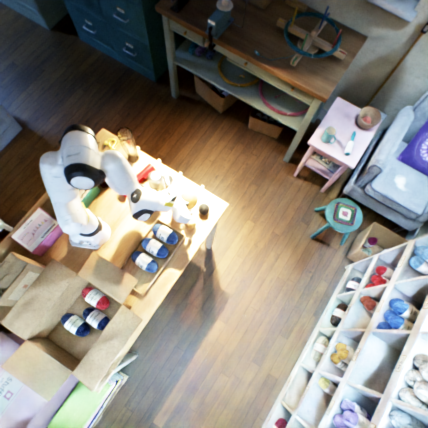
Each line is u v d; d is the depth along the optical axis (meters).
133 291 1.378
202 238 1.455
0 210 2.264
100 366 1.109
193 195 1.450
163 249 1.359
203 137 2.492
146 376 2.018
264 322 2.137
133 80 2.604
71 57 2.638
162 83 2.609
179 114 2.538
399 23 1.701
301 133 2.093
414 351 1.104
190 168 2.416
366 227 2.351
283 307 2.169
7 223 2.241
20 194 2.302
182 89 2.602
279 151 2.488
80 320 1.280
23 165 2.363
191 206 1.480
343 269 2.258
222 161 2.443
